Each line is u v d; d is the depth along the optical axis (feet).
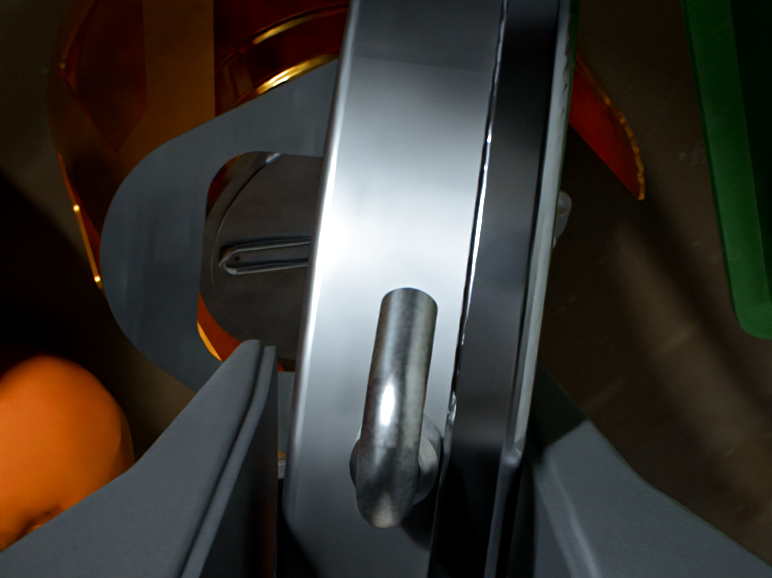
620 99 1.320
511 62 0.344
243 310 1.111
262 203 1.037
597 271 1.486
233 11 1.076
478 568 0.351
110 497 0.322
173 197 0.573
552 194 0.338
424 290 0.343
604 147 1.133
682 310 1.571
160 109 0.969
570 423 0.366
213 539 0.309
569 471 0.340
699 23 1.076
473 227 0.337
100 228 1.019
